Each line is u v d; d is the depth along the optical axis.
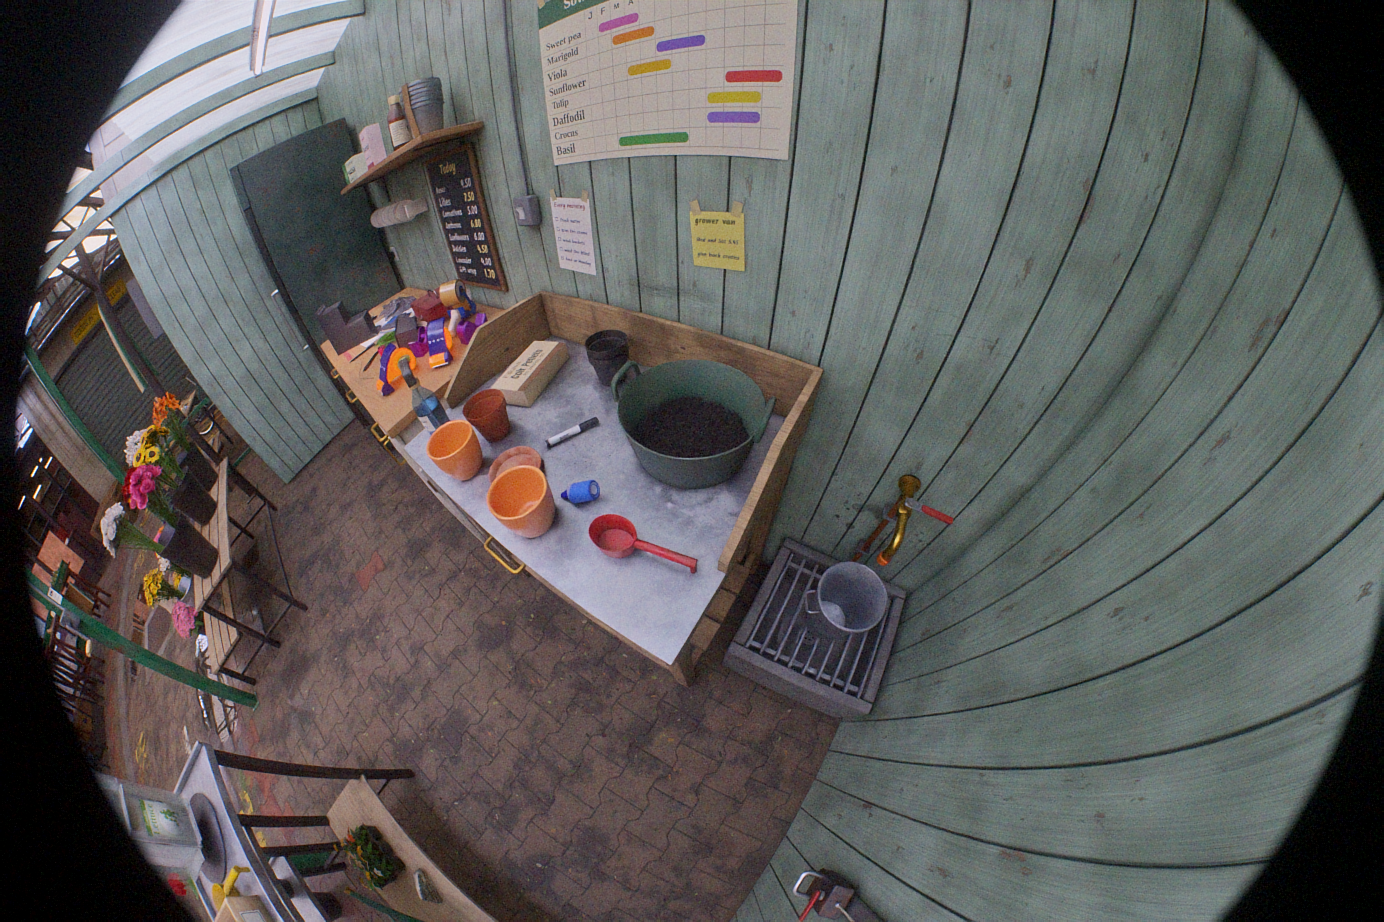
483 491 0.695
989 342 0.504
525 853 0.679
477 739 0.943
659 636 0.527
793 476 1.022
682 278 0.754
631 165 0.600
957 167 0.352
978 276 0.446
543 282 0.982
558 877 0.637
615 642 1.269
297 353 1.449
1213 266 0.139
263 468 1.691
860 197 0.466
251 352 1.111
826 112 0.389
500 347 0.945
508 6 0.348
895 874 0.311
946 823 0.318
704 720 1.086
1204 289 0.165
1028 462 0.589
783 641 1.020
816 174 0.473
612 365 0.858
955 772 0.392
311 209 0.837
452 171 0.780
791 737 1.040
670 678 1.188
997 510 0.707
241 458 1.182
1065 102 0.187
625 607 0.556
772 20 0.299
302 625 1.043
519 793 0.835
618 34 0.382
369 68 0.521
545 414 0.854
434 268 1.259
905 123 0.346
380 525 1.511
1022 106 0.232
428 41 0.433
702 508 0.688
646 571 0.600
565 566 0.598
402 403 0.831
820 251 0.569
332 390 1.806
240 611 0.939
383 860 0.346
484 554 1.474
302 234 0.858
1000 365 0.515
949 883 0.212
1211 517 0.149
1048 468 0.565
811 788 0.883
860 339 0.647
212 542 0.686
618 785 0.908
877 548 1.050
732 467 0.687
